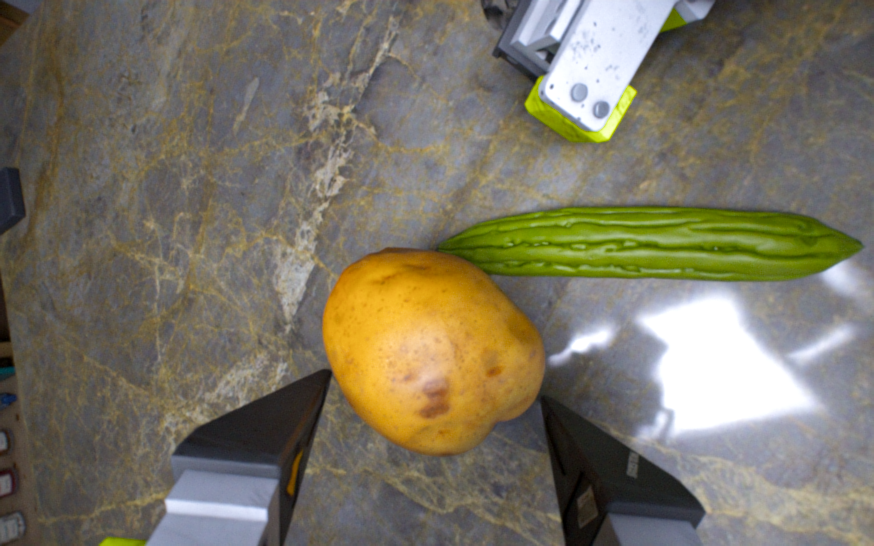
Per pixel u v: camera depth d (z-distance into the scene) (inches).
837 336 7.33
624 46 5.55
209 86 13.71
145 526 14.34
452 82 10.33
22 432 52.92
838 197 7.37
